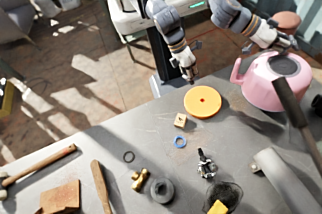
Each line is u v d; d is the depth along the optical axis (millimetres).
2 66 2219
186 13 878
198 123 691
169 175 609
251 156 594
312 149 347
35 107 2144
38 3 3056
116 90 2054
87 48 2591
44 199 635
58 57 2602
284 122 633
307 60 1802
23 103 2219
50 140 1851
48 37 2951
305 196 449
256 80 533
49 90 2260
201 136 661
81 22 3009
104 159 683
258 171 566
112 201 598
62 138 1837
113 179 636
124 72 2188
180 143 662
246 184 553
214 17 506
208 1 564
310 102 655
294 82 486
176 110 740
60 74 2388
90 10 3186
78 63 2444
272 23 486
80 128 1863
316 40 1702
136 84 2048
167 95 789
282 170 488
